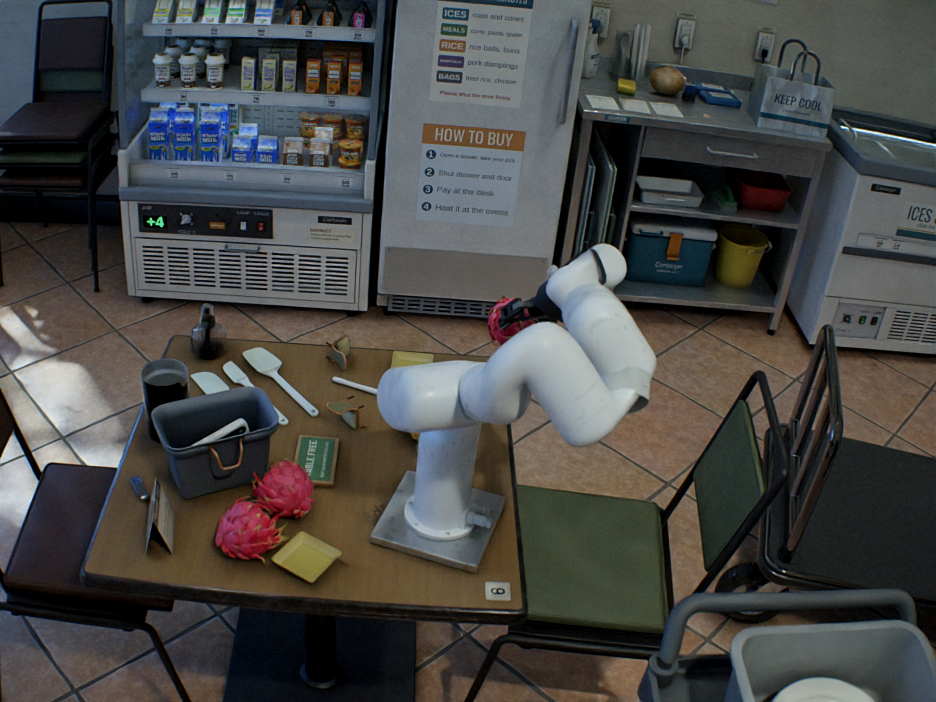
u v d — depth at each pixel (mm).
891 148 3761
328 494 1668
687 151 3284
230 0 3122
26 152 3233
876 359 3666
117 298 3486
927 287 3458
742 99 3555
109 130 3589
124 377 3072
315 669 2076
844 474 2538
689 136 3252
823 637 1168
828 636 1168
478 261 3367
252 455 1625
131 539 1511
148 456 1694
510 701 2156
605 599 1846
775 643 1167
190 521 1568
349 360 2026
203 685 2086
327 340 3386
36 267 3628
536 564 1911
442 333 3500
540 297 1672
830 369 2240
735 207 3526
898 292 3469
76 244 3818
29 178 3273
